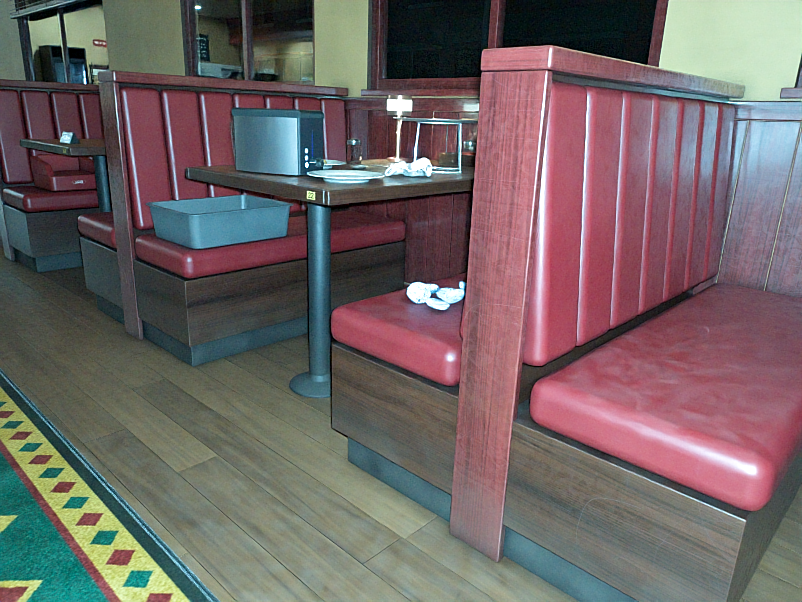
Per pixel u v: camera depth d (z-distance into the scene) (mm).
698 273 1779
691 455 966
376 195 1618
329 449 1732
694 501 980
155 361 2289
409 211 2848
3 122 3461
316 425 1862
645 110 1338
